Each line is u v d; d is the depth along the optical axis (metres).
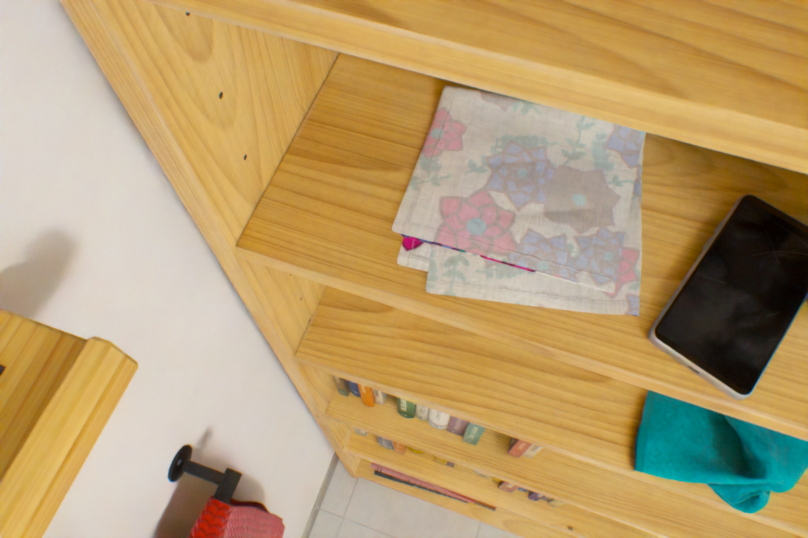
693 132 0.216
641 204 0.480
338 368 0.696
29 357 0.299
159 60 0.313
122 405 0.515
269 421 0.938
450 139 0.502
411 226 0.466
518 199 0.476
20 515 0.257
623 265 0.453
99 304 0.443
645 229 0.469
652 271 0.453
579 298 0.441
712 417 0.666
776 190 0.486
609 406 0.677
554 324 0.434
